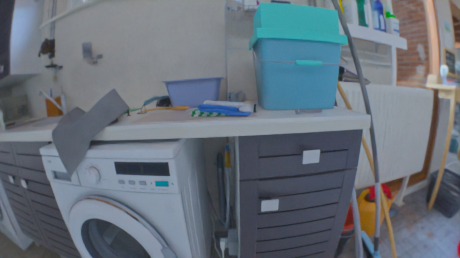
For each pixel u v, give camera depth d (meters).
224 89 1.054
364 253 0.834
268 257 0.624
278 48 0.572
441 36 0.902
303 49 0.571
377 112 0.964
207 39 0.994
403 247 0.738
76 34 0.960
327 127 0.493
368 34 0.784
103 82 1.037
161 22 0.968
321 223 0.592
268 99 0.625
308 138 0.523
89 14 0.935
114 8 0.937
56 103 0.942
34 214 0.622
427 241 0.660
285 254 0.622
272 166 0.540
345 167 0.545
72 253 0.663
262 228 0.591
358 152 0.533
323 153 0.533
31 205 0.609
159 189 0.482
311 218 0.585
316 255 0.631
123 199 0.501
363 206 0.954
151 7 0.946
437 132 1.118
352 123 0.491
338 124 0.491
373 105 0.955
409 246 0.718
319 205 0.577
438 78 0.879
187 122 0.495
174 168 0.469
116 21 0.957
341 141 0.525
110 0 0.923
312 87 0.608
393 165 1.048
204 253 0.815
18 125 0.797
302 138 0.523
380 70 1.014
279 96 0.618
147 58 1.012
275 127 0.493
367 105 0.598
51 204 0.595
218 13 0.962
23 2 0.647
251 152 0.530
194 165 0.734
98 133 0.497
